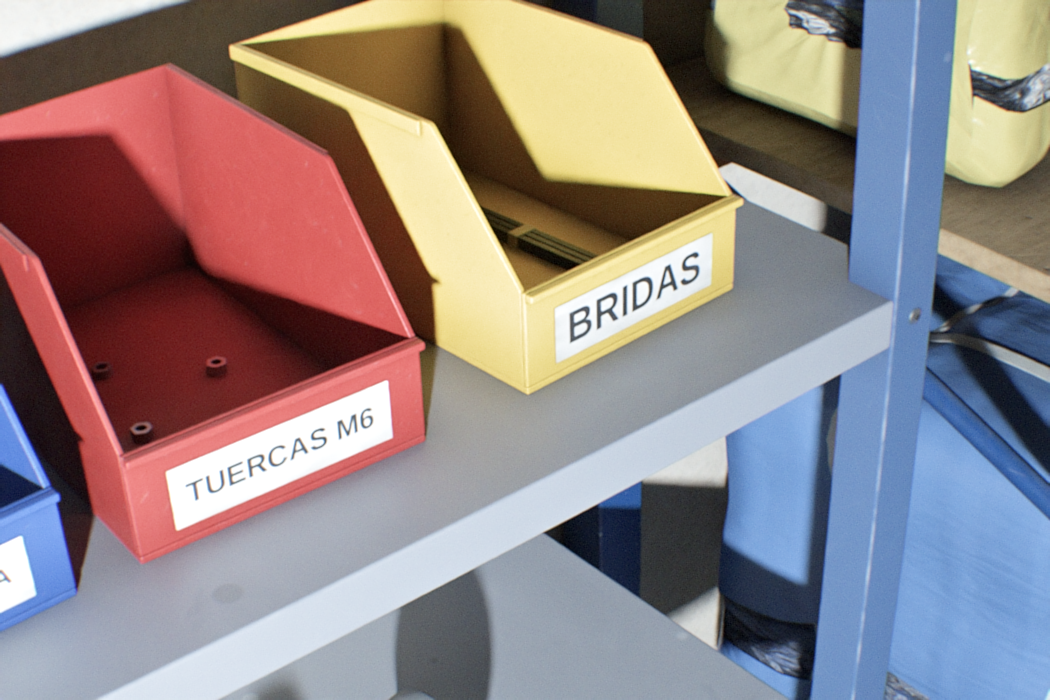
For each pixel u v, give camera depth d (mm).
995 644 1264
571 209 983
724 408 833
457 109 1026
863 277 907
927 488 1240
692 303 891
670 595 1672
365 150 849
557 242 939
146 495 704
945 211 1121
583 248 947
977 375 1276
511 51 967
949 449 1222
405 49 990
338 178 771
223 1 1075
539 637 1218
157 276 935
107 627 682
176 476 710
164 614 689
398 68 992
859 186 884
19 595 678
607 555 1476
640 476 811
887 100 846
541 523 776
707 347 860
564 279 808
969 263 1089
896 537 997
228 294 914
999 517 1196
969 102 1101
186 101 875
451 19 997
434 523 739
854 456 965
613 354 857
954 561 1258
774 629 1472
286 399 725
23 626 683
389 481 767
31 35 994
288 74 872
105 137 878
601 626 1226
